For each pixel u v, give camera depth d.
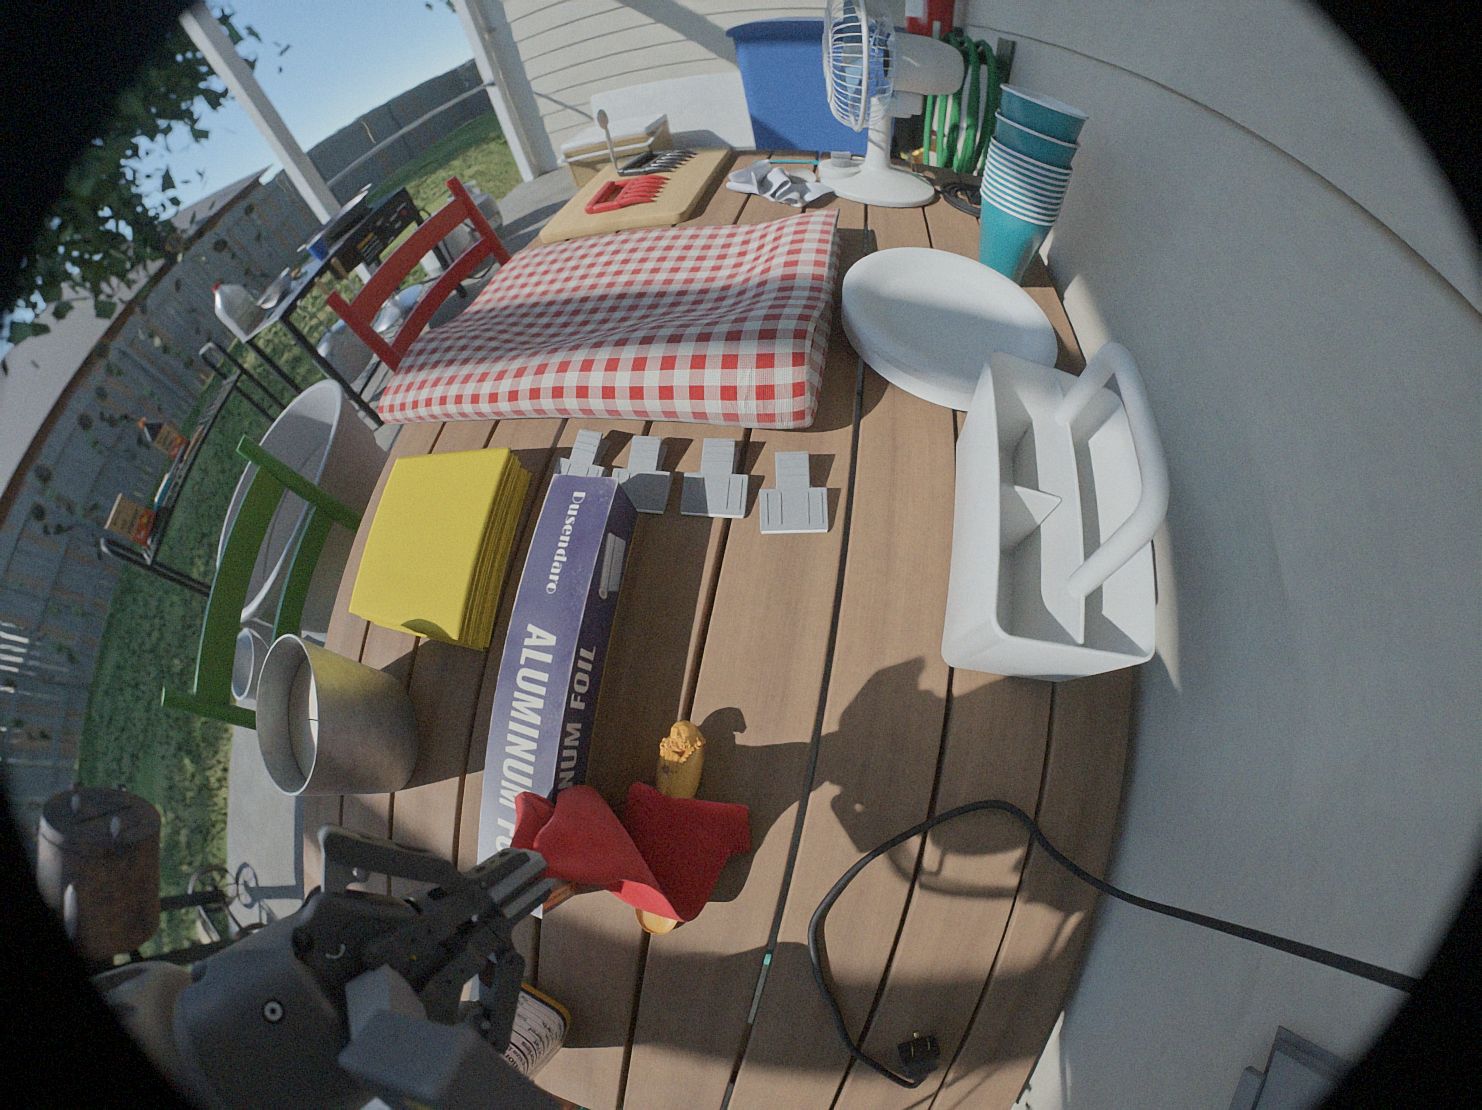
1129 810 0.257
